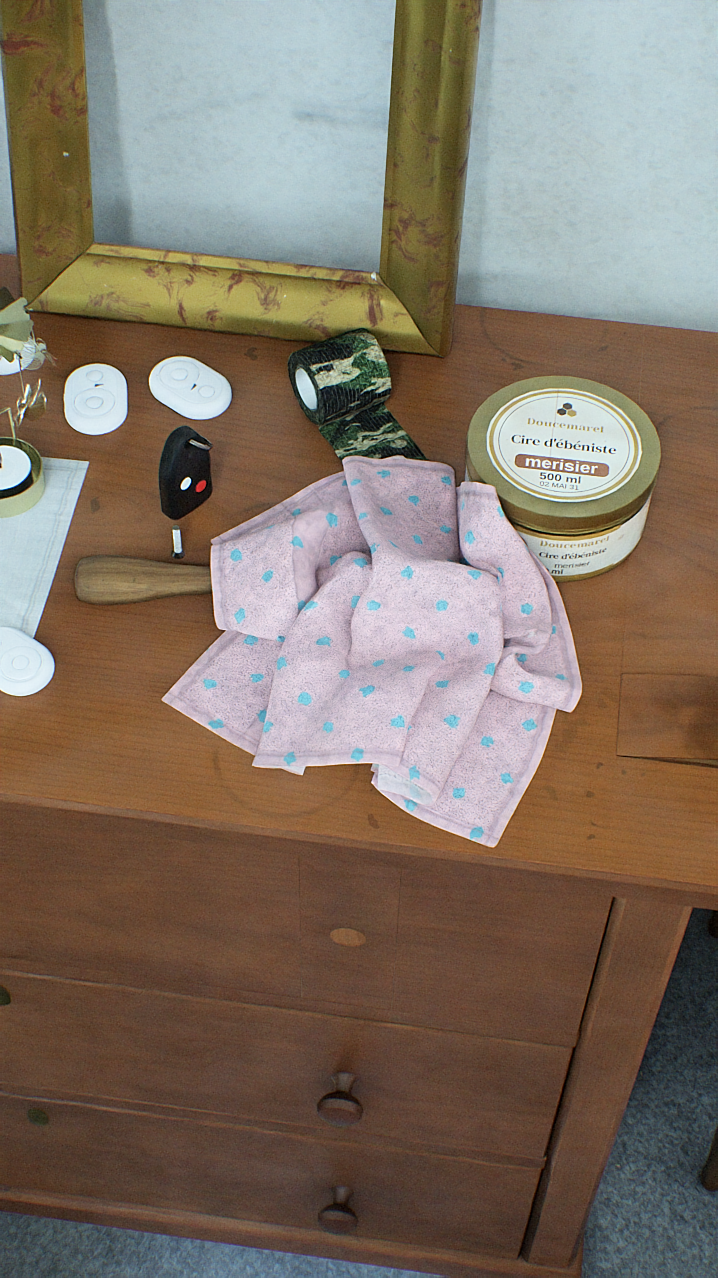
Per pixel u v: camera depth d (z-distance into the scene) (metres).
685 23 1.140
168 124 1.257
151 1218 1.573
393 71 1.125
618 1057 1.210
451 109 1.119
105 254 1.230
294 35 1.187
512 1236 1.508
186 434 1.104
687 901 1.013
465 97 1.116
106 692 1.071
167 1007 1.248
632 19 1.143
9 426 1.200
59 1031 1.306
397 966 1.152
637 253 1.290
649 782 1.040
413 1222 1.514
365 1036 1.241
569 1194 1.414
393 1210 1.499
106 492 1.166
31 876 1.125
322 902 1.100
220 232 1.328
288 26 1.182
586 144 1.222
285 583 1.085
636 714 1.066
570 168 1.240
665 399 1.226
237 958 1.175
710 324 1.333
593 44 1.161
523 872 1.013
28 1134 1.477
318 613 1.080
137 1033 1.290
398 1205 1.488
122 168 1.294
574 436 1.114
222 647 1.090
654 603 1.119
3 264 1.295
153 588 1.100
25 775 1.035
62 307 1.244
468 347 1.253
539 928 1.088
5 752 1.044
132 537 1.144
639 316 1.336
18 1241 1.675
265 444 1.194
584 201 1.260
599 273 1.309
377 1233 1.548
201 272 1.229
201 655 1.086
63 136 1.179
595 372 1.240
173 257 1.226
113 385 1.208
